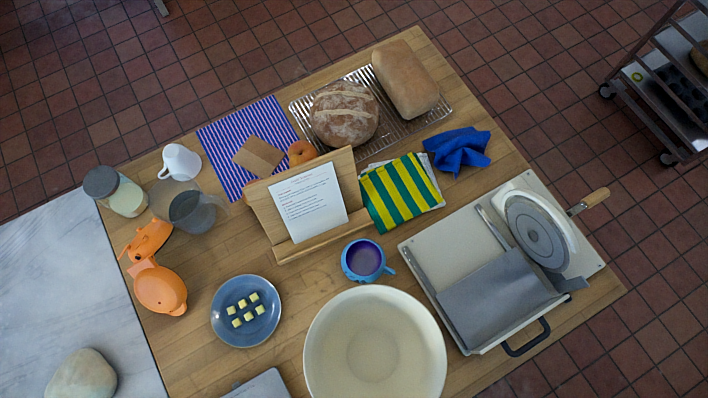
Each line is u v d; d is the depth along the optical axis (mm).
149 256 906
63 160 2112
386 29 2372
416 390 848
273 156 1100
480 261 972
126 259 1015
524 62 2281
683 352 1753
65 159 2114
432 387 801
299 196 905
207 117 2187
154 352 940
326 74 1195
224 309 964
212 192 1073
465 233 995
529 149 2097
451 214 1014
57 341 950
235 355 935
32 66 2322
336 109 1021
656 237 1930
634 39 2328
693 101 1922
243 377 919
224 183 1080
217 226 1041
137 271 921
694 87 1949
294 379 916
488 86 2230
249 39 2361
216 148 1116
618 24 2366
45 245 1030
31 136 2164
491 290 929
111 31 2398
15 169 2099
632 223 1955
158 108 2211
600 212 1976
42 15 2451
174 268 1006
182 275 1000
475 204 1020
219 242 1027
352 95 1042
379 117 1143
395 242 1021
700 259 1891
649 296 1837
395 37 1237
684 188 2013
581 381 1722
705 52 1620
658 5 2413
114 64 2316
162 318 965
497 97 2205
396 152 1105
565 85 2226
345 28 2378
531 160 2075
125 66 2310
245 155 1103
